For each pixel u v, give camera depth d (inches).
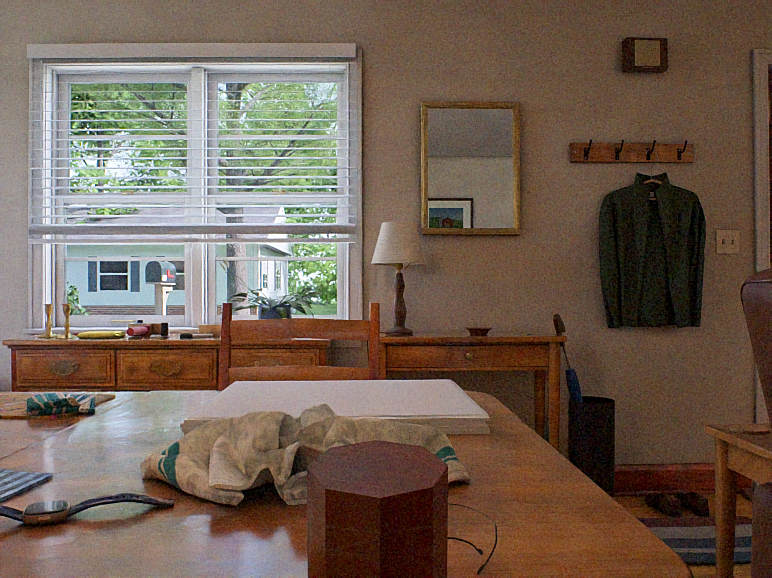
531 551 21.00
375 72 118.77
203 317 119.71
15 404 47.82
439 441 30.16
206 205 116.48
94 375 100.42
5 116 117.11
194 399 50.81
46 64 116.86
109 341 99.80
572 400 113.09
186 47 114.27
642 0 119.97
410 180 118.99
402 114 118.92
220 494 24.75
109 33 117.54
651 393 120.22
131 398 51.79
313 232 115.78
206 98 120.05
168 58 117.34
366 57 118.72
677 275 117.46
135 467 31.13
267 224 116.12
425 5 118.96
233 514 24.60
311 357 101.36
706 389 120.48
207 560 20.34
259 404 42.96
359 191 117.94
